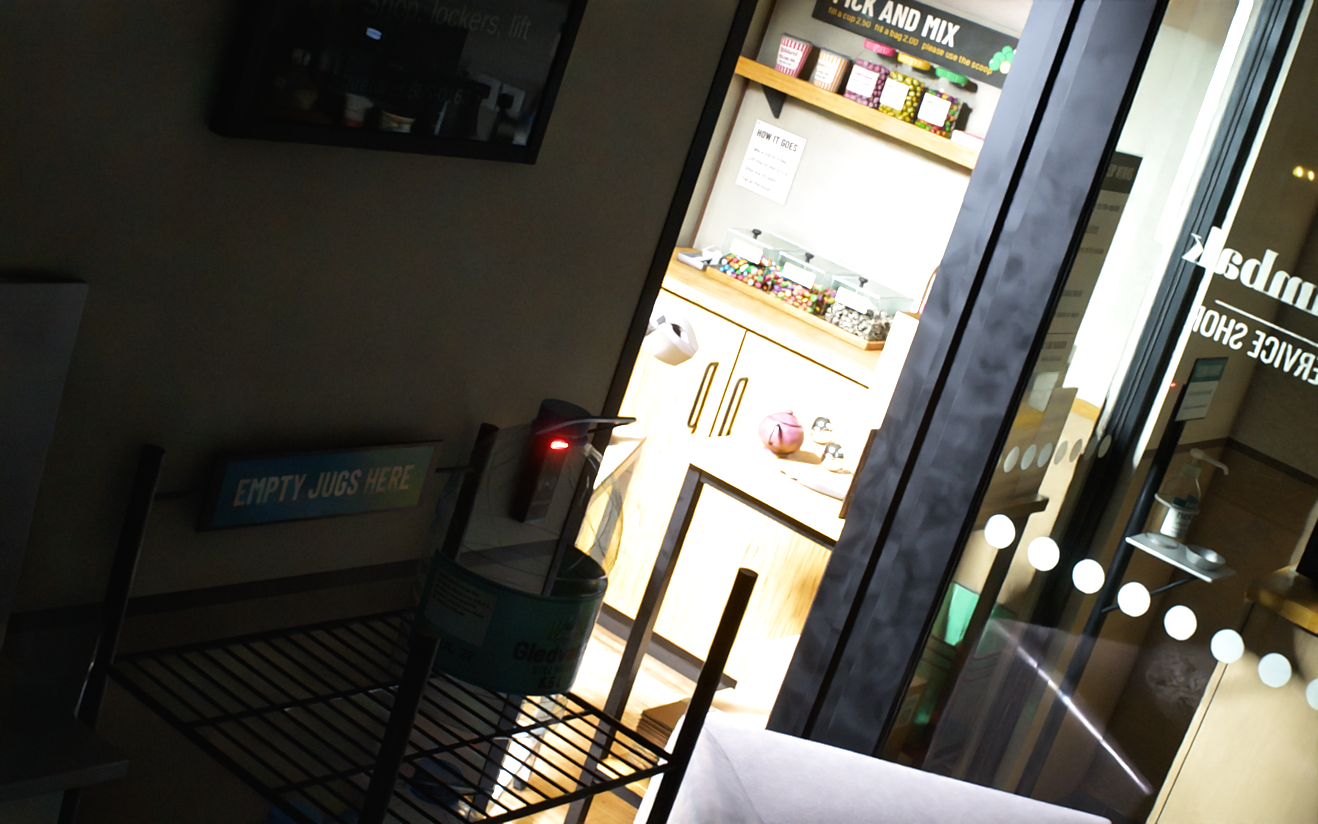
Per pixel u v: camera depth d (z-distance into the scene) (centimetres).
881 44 490.8
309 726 221.2
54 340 167.4
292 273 190.0
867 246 501.3
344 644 209.6
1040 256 309.1
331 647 218.6
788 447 377.0
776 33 514.5
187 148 172.8
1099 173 304.5
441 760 211.8
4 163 157.5
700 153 235.6
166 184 172.6
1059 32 310.8
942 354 324.1
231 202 179.8
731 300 481.7
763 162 517.3
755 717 397.2
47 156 160.7
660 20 219.2
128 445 181.7
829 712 338.9
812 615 340.4
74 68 159.2
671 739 286.6
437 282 207.7
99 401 176.6
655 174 230.6
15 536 172.6
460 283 210.8
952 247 323.9
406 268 202.9
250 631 206.5
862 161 501.4
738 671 476.3
